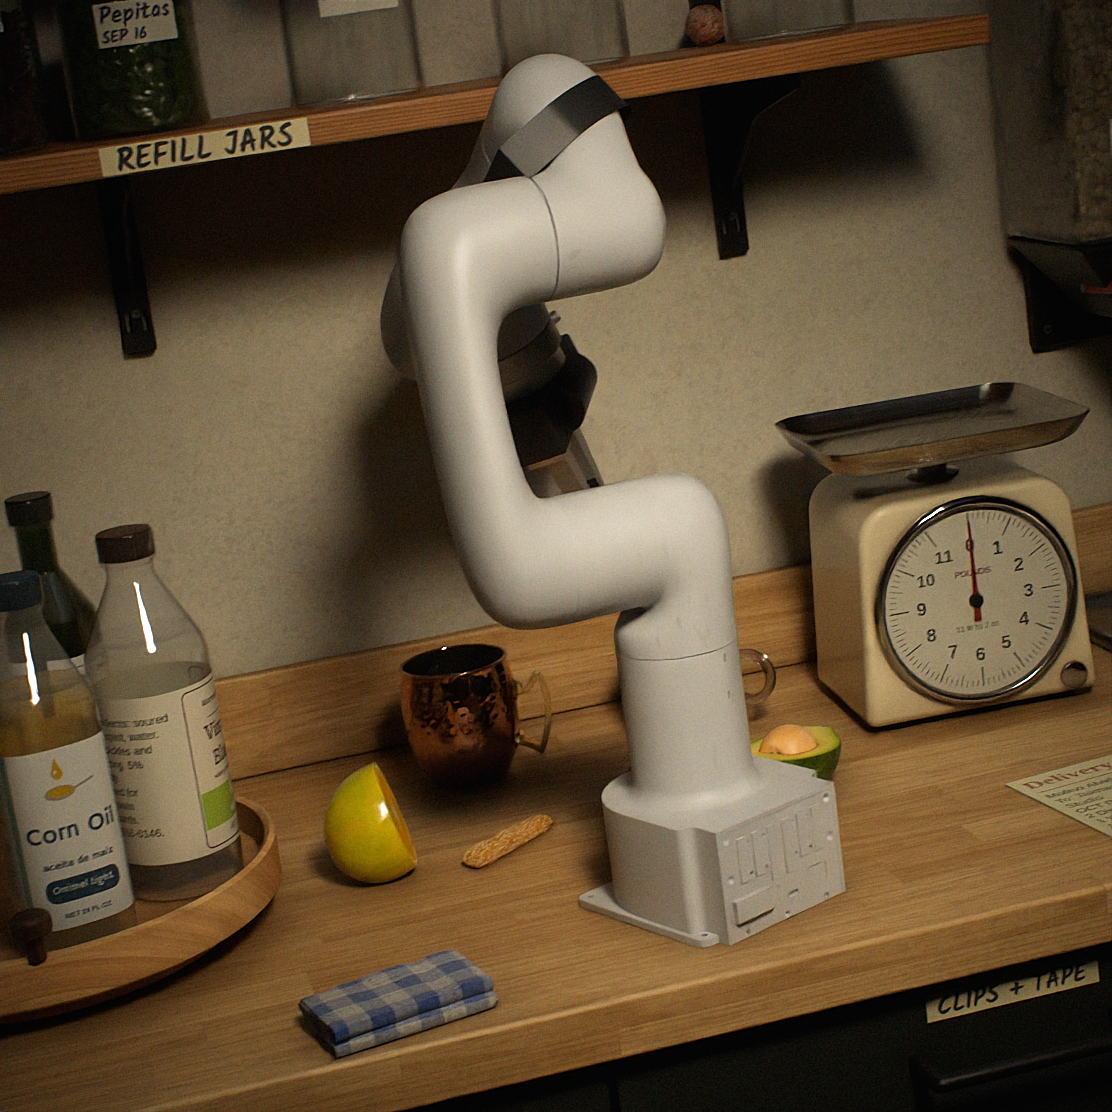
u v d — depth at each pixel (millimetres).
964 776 1707
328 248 1888
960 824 1615
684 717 1489
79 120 1691
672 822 1479
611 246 1459
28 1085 1412
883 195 1990
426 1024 1405
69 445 1869
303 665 1932
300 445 1913
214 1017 1472
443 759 1819
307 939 1577
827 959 1443
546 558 1432
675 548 1464
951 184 2003
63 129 1822
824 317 1999
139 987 1518
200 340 1878
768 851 1481
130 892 1513
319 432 1915
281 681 1928
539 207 1443
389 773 1899
